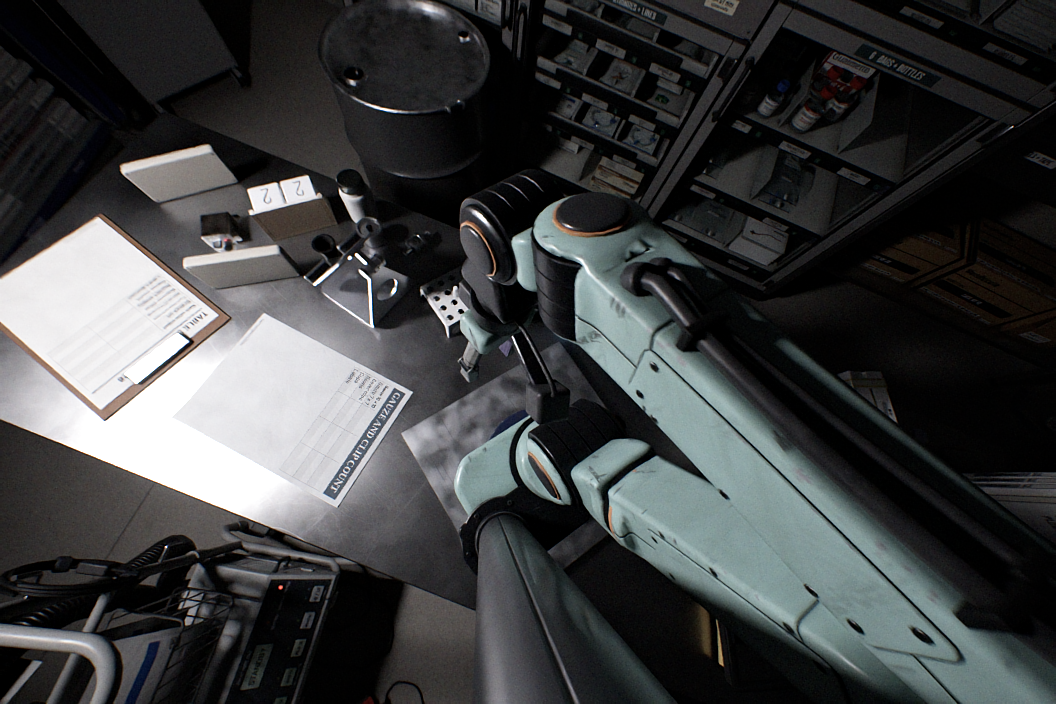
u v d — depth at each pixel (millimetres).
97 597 724
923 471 98
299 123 1826
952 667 87
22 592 537
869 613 100
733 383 108
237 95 1831
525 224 176
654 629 579
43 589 540
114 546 1226
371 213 704
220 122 1772
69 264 634
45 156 1367
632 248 139
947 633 84
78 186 1588
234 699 837
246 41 1942
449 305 659
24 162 1319
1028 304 1519
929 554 82
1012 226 1718
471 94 1043
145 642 694
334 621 1238
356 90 1019
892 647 99
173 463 567
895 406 754
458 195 1358
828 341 1820
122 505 1263
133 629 696
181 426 584
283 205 638
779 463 103
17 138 1300
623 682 76
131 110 1733
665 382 128
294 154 1769
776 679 530
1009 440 1775
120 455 562
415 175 1203
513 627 113
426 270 717
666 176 1390
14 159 1293
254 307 655
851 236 1299
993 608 76
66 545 1212
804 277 1922
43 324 600
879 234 1520
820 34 894
